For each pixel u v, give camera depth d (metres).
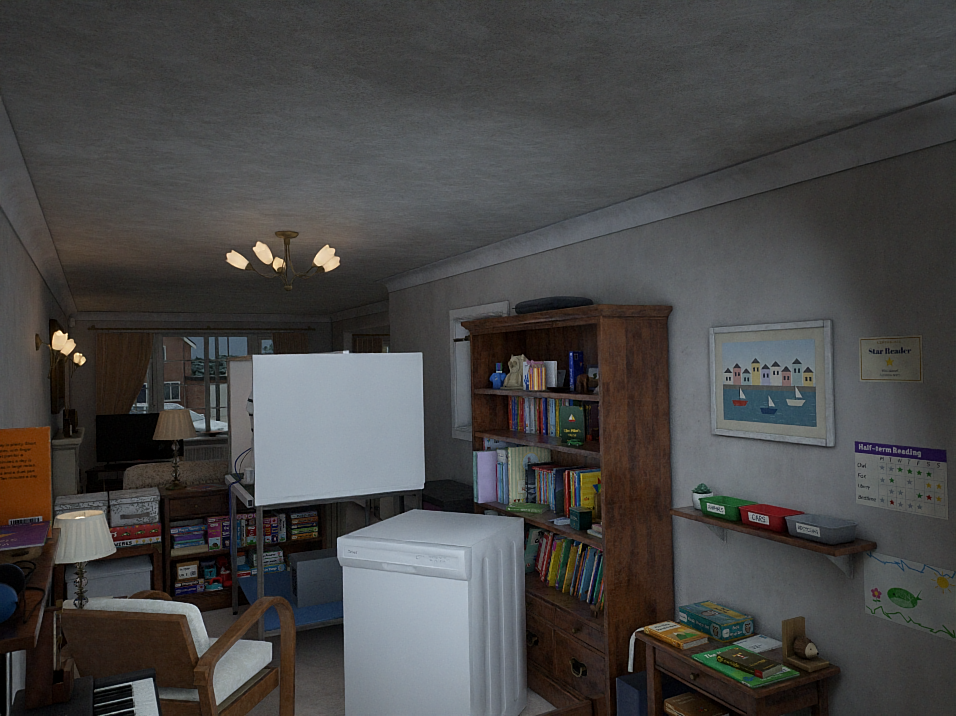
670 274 3.279
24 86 1.915
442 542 3.047
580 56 1.778
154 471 5.291
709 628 2.828
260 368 3.897
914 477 2.322
